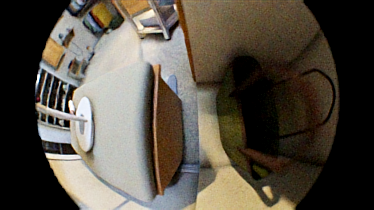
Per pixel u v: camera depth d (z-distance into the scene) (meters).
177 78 0.681
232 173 0.317
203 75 0.447
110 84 0.193
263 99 0.239
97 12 0.621
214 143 0.451
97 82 0.211
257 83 0.258
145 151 0.158
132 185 0.125
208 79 0.491
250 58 0.231
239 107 0.206
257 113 0.287
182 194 0.240
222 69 0.390
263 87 0.226
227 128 0.298
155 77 0.235
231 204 0.129
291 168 0.138
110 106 0.177
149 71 0.201
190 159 0.535
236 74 0.327
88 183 0.106
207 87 0.528
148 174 0.145
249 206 0.092
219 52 0.283
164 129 0.268
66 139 0.380
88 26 0.745
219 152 0.435
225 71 0.405
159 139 0.227
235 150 0.232
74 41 0.614
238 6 0.113
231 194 0.177
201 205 0.151
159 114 0.244
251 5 0.098
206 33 0.209
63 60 0.480
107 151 0.151
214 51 0.280
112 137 0.157
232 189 0.202
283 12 0.063
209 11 0.142
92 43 1.189
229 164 0.407
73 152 0.461
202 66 0.371
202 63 0.350
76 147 0.176
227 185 0.235
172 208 0.156
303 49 0.125
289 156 0.227
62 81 0.514
